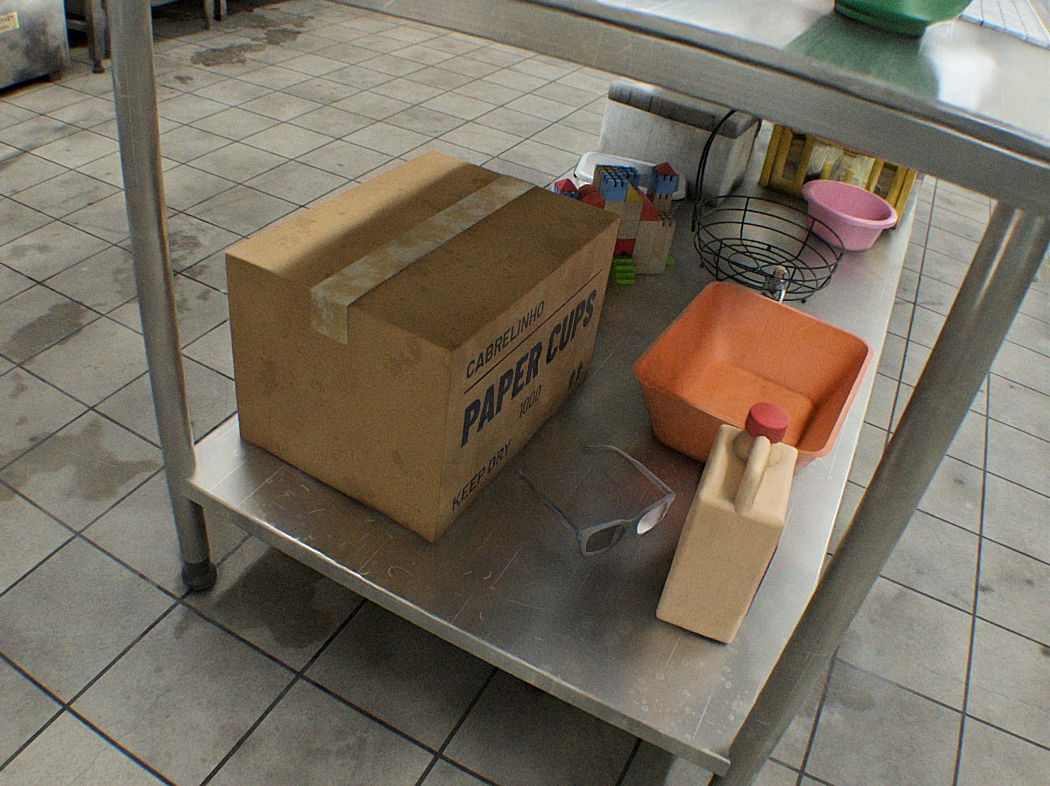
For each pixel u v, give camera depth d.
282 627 1.068
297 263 0.888
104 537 1.133
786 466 0.849
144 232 0.785
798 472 1.144
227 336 1.545
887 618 1.218
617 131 1.827
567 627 0.888
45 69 2.442
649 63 0.466
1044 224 0.435
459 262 0.935
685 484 1.093
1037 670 1.165
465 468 0.945
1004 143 0.401
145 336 0.861
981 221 2.613
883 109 0.421
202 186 2.017
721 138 1.722
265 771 0.909
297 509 0.965
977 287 0.471
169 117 2.347
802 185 1.908
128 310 1.567
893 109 0.420
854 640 1.177
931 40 0.551
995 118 0.401
